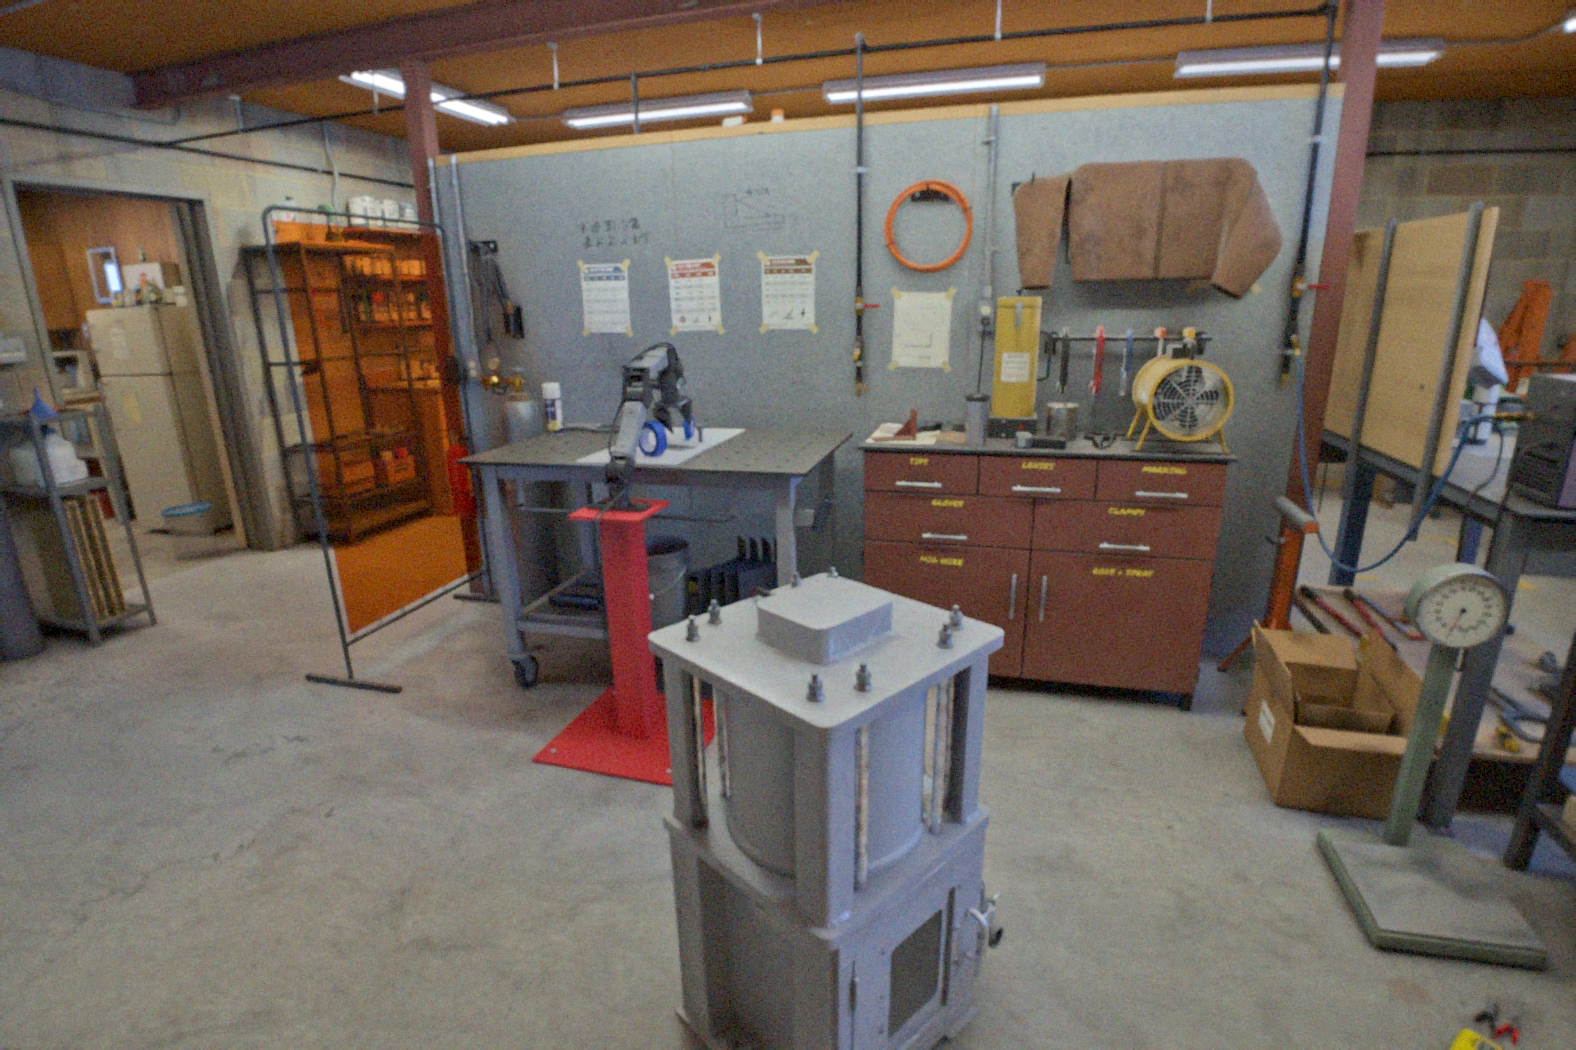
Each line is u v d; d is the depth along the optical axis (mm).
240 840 2092
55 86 3380
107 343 4796
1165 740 2482
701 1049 1478
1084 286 2776
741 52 3854
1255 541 2858
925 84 4217
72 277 5653
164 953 1704
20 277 3322
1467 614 1682
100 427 3323
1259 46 3788
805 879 1149
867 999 1228
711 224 3083
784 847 1245
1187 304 2699
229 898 1876
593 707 2763
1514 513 1734
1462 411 2032
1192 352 2340
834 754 1064
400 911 1838
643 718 2530
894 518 2725
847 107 5023
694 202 3076
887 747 1198
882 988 1254
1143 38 3694
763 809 1248
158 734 2639
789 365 3160
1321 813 2096
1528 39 3468
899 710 1194
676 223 3120
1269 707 2254
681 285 3188
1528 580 3734
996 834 2070
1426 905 1673
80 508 3329
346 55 3354
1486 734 2045
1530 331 4409
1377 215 5035
